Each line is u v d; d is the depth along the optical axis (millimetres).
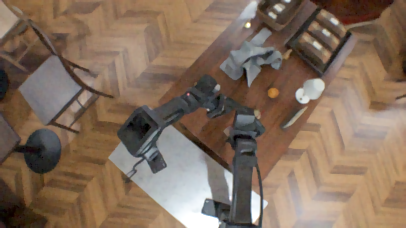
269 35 1097
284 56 1056
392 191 1625
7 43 1946
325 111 1771
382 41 1910
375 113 1763
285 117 1012
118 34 1932
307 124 1751
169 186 981
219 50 1081
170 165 1000
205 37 1912
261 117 1013
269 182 1665
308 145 1717
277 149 983
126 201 1646
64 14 1996
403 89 1807
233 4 1984
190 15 1961
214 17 1954
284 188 1653
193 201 967
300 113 923
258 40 1078
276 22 1110
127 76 1847
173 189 979
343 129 1738
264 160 974
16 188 1663
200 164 1000
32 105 1350
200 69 1062
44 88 1373
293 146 1717
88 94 1821
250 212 541
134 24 1950
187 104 744
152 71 1853
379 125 1741
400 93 1800
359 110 1770
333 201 1622
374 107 1774
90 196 1653
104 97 1813
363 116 1759
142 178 989
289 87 1041
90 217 1620
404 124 1740
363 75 1836
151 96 1809
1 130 1033
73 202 1643
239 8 1974
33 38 1949
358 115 1761
